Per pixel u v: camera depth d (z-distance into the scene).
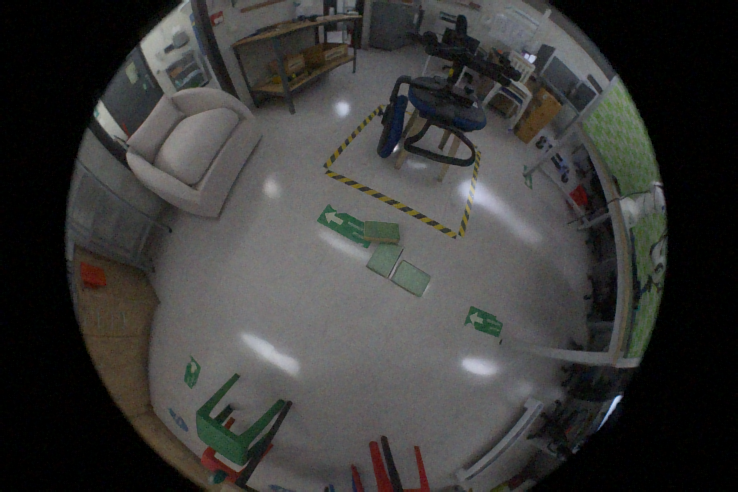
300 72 1.132
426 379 0.801
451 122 0.635
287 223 1.007
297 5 0.589
